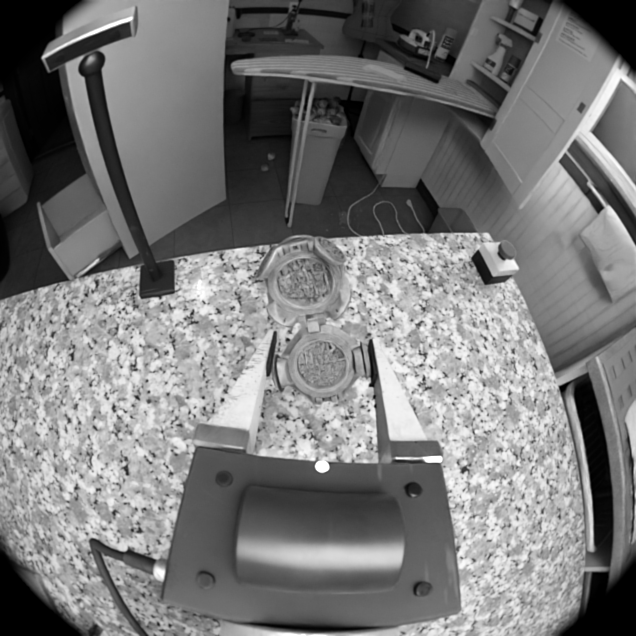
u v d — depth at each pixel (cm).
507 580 32.3
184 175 128.1
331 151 136.2
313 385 19.9
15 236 129.6
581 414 73.2
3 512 21.5
